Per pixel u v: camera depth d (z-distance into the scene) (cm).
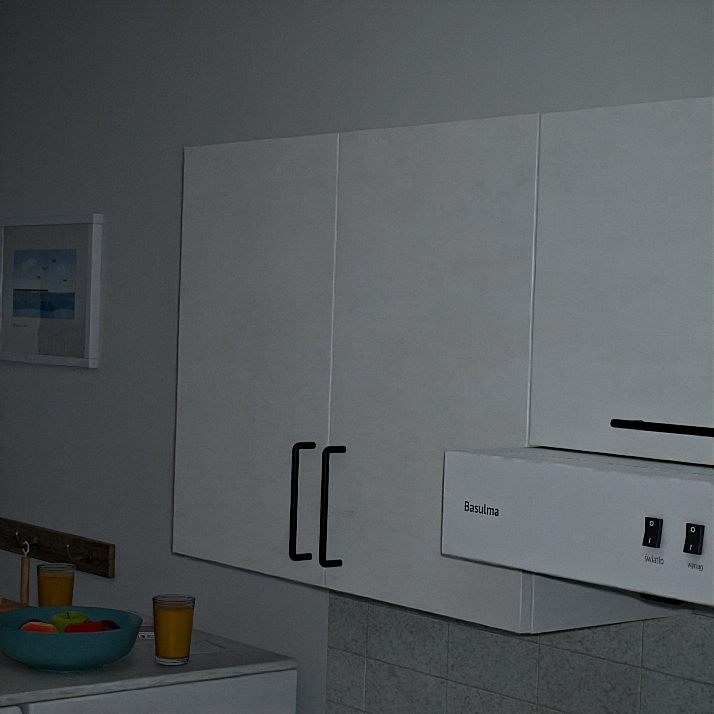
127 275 352.2
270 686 294.1
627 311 202.6
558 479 191.4
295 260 253.0
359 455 241.0
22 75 387.9
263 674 293.3
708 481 176.0
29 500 383.5
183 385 275.7
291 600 308.0
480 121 222.5
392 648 285.2
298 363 252.2
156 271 343.7
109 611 296.5
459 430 225.0
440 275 228.2
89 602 362.8
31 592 382.4
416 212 232.1
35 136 382.9
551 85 258.9
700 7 236.8
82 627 281.1
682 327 196.1
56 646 274.3
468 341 223.8
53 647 274.3
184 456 275.3
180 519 276.1
